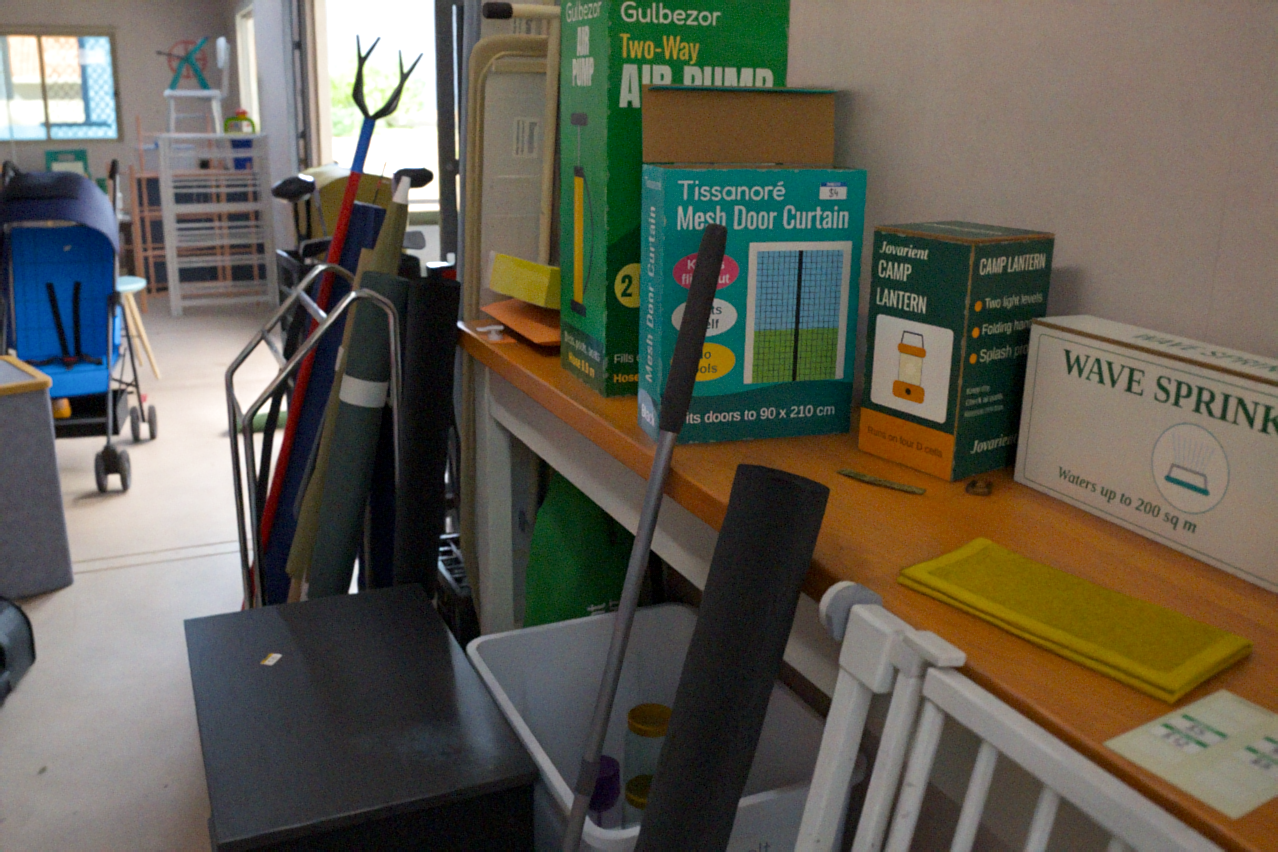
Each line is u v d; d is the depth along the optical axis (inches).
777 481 36.42
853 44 58.78
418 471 76.87
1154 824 23.60
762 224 48.41
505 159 75.28
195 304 263.12
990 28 49.45
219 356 222.46
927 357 45.76
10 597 112.42
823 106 51.64
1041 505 43.15
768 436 51.27
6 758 85.60
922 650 30.47
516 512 86.86
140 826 78.12
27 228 153.32
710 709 36.59
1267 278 38.35
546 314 70.11
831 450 49.68
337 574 83.97
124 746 87.89
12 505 110.82
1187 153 40.81
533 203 77.35
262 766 55.62
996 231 45.89
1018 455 45.60
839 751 33.56
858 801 65.58
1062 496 43.56
